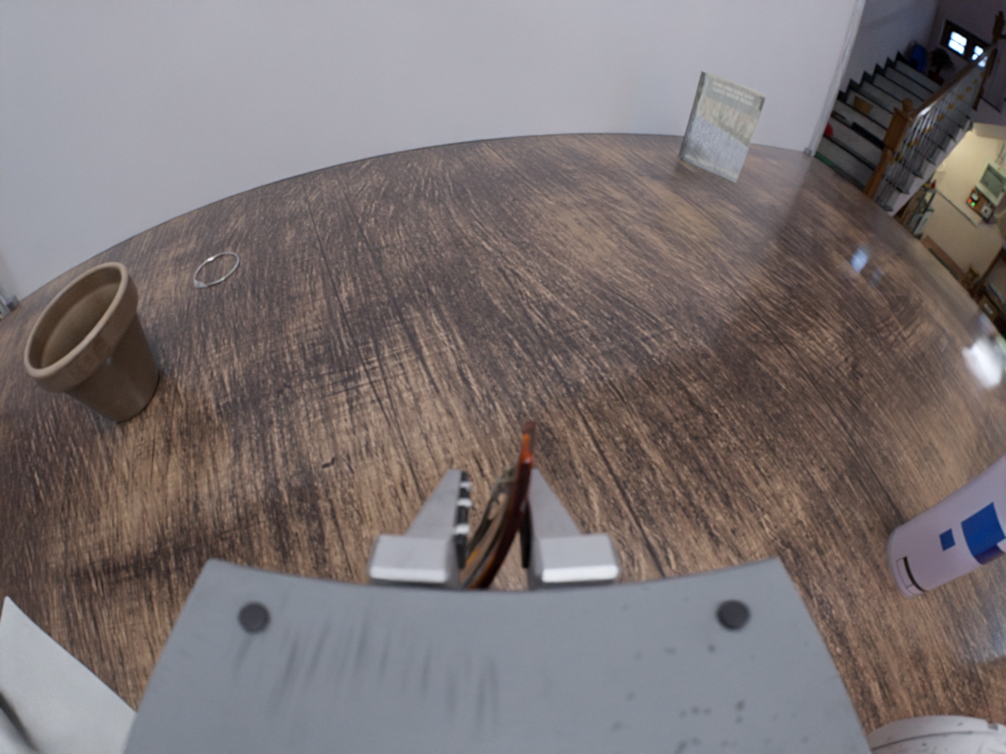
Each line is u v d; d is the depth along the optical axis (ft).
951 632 0.483
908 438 0.897
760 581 0.209
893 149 4.397
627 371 0.995
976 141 5.998
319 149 1.568
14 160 0.686
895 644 0.520
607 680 0.166
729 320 1.145
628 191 1.611
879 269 1.561
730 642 0.175
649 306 1.150
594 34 1.568
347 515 0.738
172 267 1.197
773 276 1.331
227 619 0.180
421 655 0.181
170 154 1.210
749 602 0.197
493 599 0.216
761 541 0.728
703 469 0.836
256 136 1.376
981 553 0.378
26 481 0.620
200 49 0.954
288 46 1.140
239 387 0.899
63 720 0.286
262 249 1.249
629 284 1.206
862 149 6.773
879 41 5.674
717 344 1.076
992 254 7.150
